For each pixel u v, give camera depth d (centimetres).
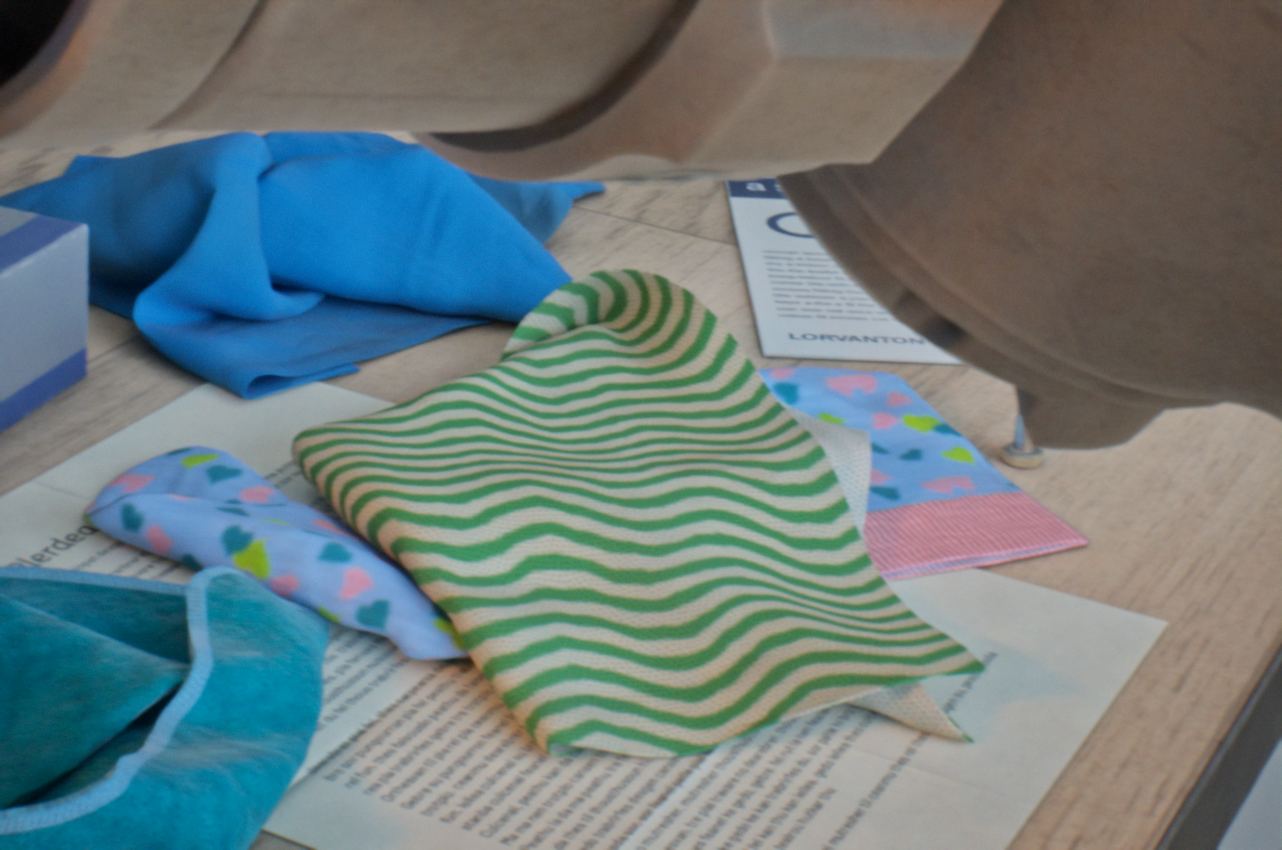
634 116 17.3
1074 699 66.8
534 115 17.6
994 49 20.3
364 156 90.3
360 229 88.8
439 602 66.6
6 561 70.5
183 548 69.7
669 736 63.6
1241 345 21.1
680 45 16.8
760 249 95.7
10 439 77.8
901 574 72.5
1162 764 64.2
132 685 61.2
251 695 62.0
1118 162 20.2
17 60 17.4
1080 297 21.0
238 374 81.0
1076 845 60.6
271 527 69.2
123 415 79.8
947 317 21.7
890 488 77.2
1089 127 20.1
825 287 92.6
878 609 69.2
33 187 88.1
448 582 66.8
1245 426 83.6
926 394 84.7
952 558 73.3
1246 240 20.3
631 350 83.6
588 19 16.5
